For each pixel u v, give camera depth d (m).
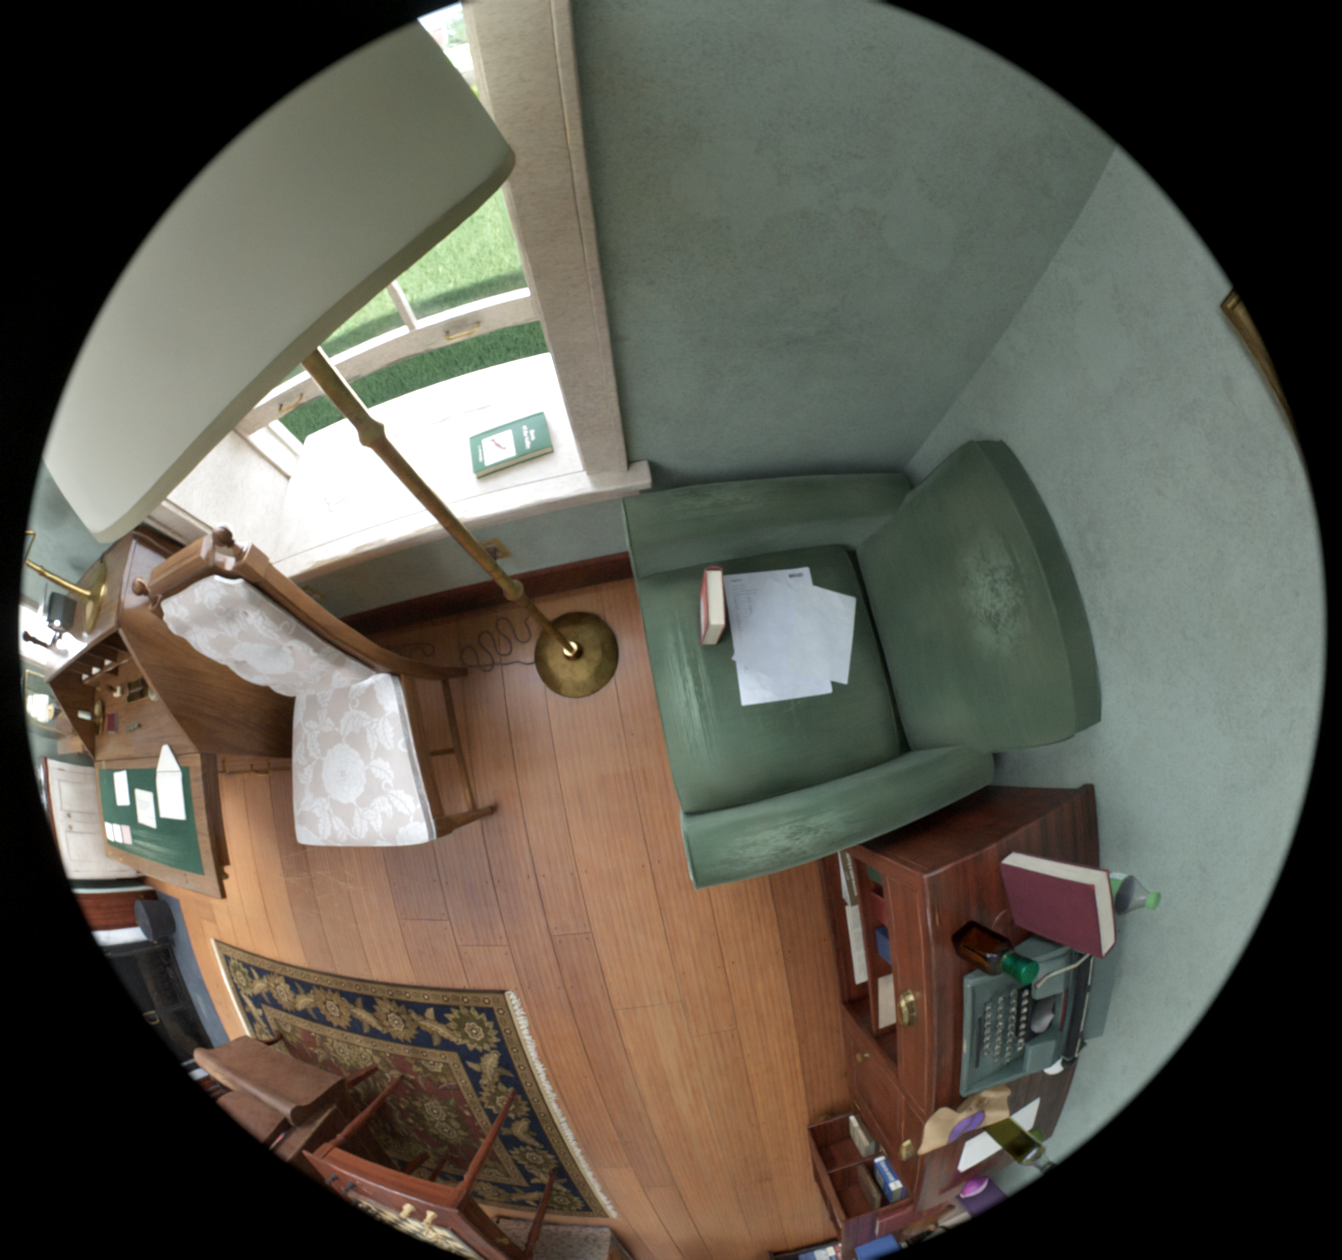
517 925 1.212
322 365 0.262
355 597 1.188
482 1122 0.942
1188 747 0.366
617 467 0.902
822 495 0.927
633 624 1.469
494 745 1.365
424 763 0.973
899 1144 0.518
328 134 0.061
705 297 0.543
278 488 0.887
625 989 1.160
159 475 0.102
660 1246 0.671
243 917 1.115
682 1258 0.616
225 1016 0.902
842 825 0.748
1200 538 0.324
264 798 1.275
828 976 1.164
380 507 0.897
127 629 0.437
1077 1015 0.356
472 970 1.158
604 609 1.482
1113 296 0.329
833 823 0.751
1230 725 0.280
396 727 0.917
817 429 0.909
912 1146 0.458
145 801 0.554
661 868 1.273
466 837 1.285
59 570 0.359
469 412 0.961
